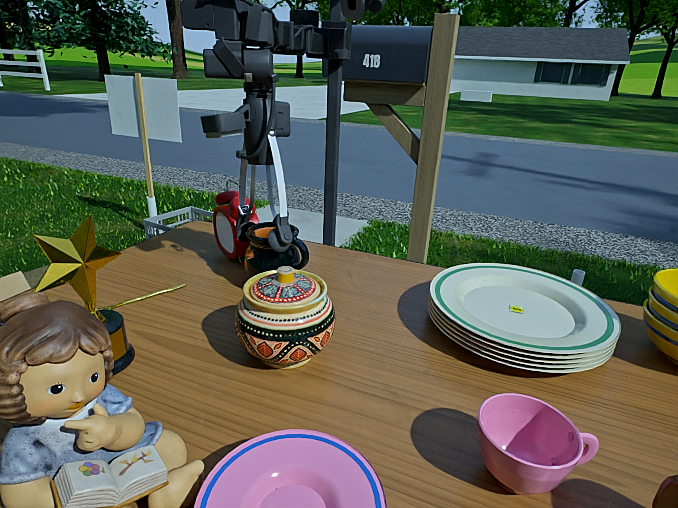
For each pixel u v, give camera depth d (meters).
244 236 0.746
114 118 2.768
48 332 0.305
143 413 0.469
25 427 0.320
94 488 0.306
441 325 0.607
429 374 0.552
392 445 0.444
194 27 0.596
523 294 0.695
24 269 2.376
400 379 0.540
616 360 0.598
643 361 0.599
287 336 0.498
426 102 1.862
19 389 0.294
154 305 0.677
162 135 2.670
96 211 3.327
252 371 0.542
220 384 0.517
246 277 0.781
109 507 0.320
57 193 3.715
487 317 0.624
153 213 2.877
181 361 0.554
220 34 0.593
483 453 0.395
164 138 2.672
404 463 0.424
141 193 3.830
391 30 1.802
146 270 0.788
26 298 0.327
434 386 0.531
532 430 0.432
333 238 1.463
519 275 0.729
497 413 0.435
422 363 0.572
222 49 0.586
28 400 0.298
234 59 0.592
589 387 0.543
